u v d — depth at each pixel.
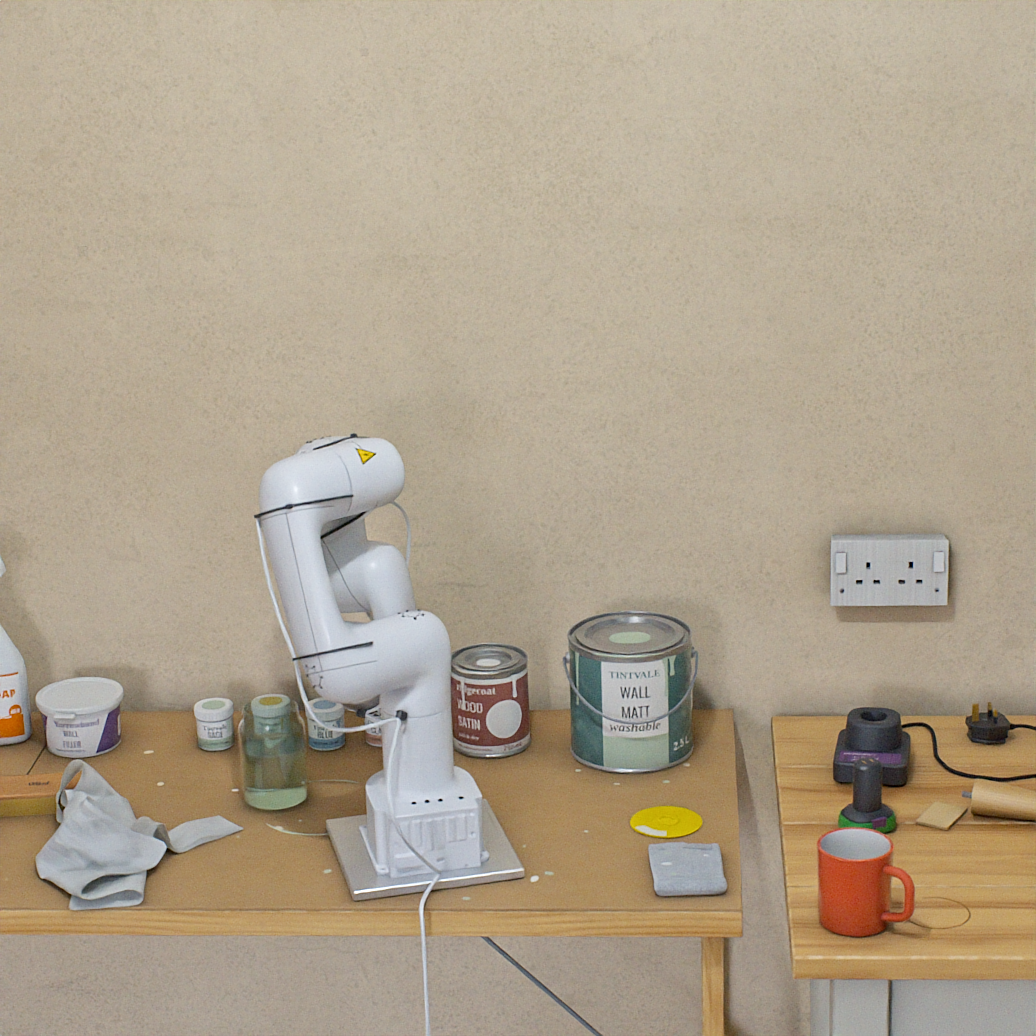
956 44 2.842
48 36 2.911
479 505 3.066
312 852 2.739
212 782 2.935
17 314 3.026
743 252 2.939
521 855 2.715
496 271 2.967
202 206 2.966
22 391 3.058
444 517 3.074
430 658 2.617
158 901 2.635
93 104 2.934
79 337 3.030
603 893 2.618
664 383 2.998
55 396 3.057
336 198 2.951
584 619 2.991
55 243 2.993
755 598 3.081
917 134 2.879
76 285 3.009
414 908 2.601
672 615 3.096
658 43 2.865
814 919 2.566
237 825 2.815
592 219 2.938
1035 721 3.058
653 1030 3.291
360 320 2.998
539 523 3.068
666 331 2.977
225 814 2.845
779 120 2.884
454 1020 3.307
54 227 2.987
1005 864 2.676
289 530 2.551
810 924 2.556
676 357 2.986
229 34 2.896
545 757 2.975
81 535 3.116
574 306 2.974
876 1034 2.550
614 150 2.909
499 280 2.970
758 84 2.872
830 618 3.083
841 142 2.888
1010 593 3.056
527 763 2.959
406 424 3.038
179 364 3.033
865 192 2.905
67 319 3.024
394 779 2.667
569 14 2.861
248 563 3.112
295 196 2.954
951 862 2.685
